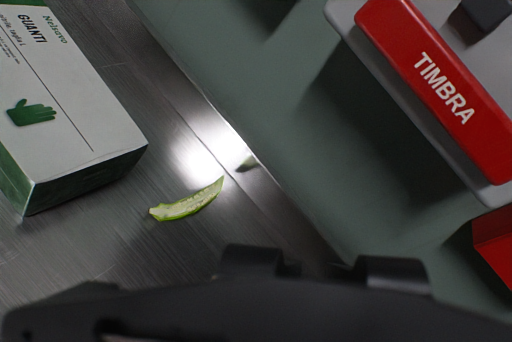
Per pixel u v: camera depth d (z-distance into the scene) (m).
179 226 0.391
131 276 0.327
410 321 0.064
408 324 0.064
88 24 0.469
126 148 0.324
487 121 0.203
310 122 0.432
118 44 0.486
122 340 0.294
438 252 0.422
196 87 0.454
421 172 0.391
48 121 0.288
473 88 0.200
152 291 0.072
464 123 0.210
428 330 0.064
